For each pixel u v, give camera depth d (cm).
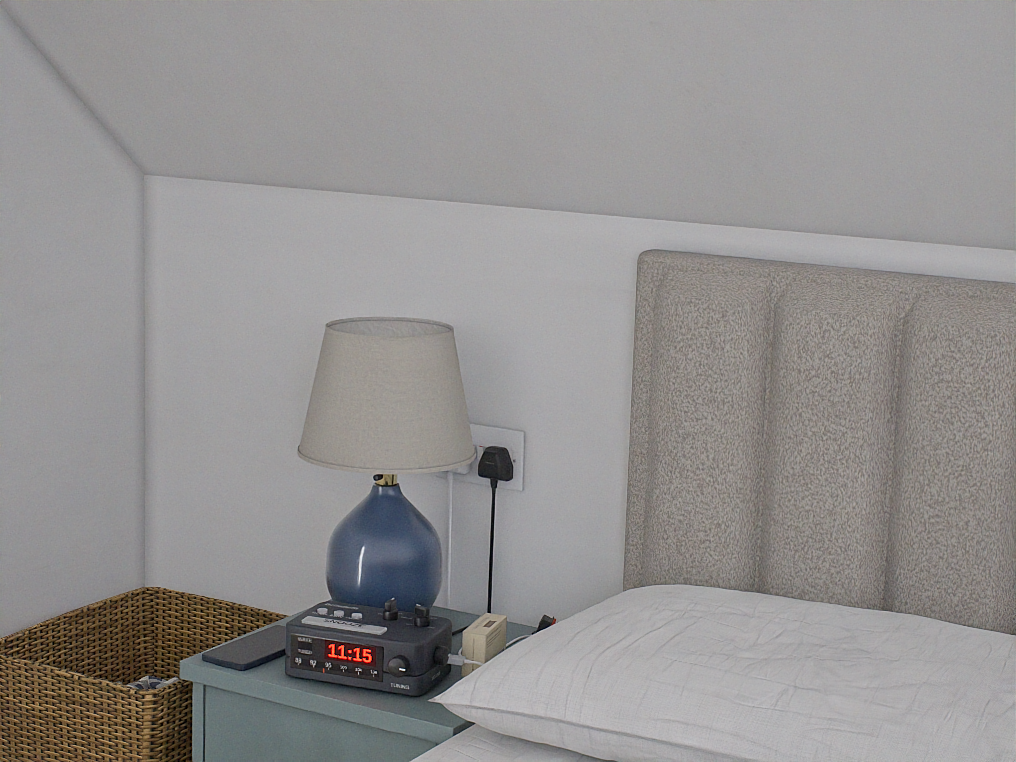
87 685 260.5
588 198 256.5
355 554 257.0
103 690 259.2
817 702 194.7
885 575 239.1
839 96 217.5
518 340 268.4
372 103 255.3
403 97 251.2
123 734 258.8
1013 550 230.1
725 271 244.3
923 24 201.6
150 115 280.7
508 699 206.1
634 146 241.5
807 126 224.6
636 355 252.6
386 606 244.7
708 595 225.2
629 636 211.2
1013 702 191.8
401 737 234.6
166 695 258.0
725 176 240.0
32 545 286.8
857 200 234.2
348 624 241.9
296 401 289.6
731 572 247.9
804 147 228.5
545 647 210.5
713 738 195.2
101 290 293.1
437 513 279.5
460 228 270.6
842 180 231.6
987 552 230.1
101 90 279.5
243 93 265.3
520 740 214.0
